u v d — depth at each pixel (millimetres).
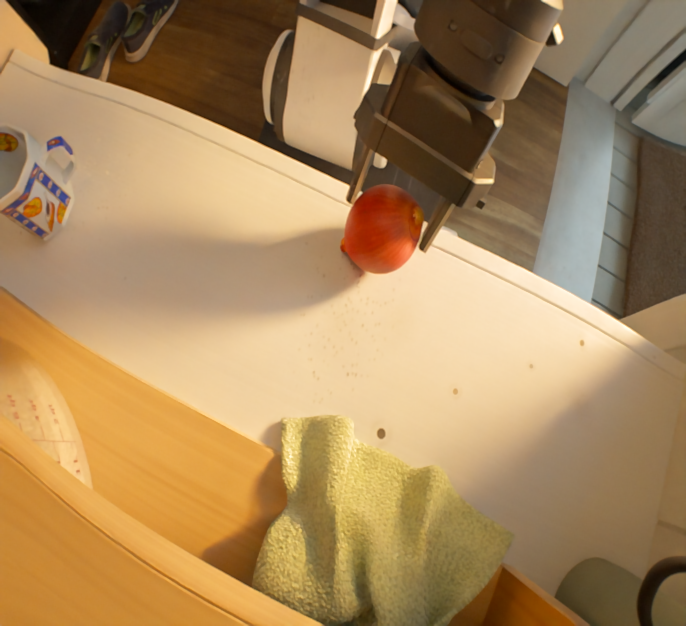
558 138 1191
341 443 381
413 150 324
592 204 1157
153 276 439
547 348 429
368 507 377
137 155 459
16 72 480
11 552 107
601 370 426
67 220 448
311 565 334
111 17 1192
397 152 330
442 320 433
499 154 1181
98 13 1265
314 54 510
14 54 484
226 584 118
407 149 326
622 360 427
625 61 1062
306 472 386
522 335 431
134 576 107
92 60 1197
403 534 372
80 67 1138
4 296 416
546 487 409
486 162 341
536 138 1190
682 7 948
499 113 302
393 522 380
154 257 442
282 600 315
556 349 429
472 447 415
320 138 565
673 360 428
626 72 1086
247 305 435
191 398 421
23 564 106
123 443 396
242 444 396
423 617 328
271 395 422
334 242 445
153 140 461
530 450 414
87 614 104
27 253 443
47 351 408
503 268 442
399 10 865
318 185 455
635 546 398
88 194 453
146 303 435
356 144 553
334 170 990
